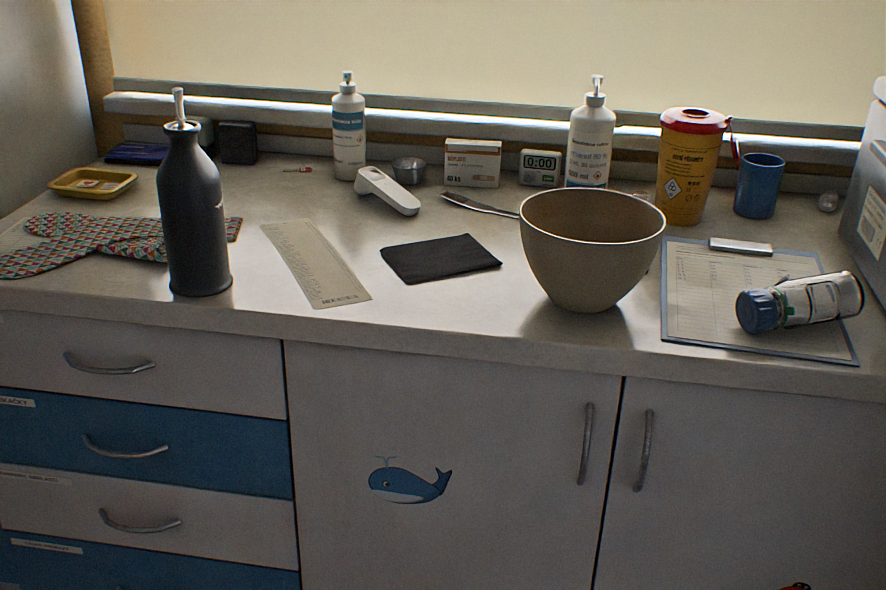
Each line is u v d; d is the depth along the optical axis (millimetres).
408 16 1423
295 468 1192
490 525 1183
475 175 1441
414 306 1073
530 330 1027
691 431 1056
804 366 970
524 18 1394
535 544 1186
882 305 1101
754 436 1045
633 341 1010
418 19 1422
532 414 1083
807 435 1032
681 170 1274
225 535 1278
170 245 1056
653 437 1069
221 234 1069
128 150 1530
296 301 1077
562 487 1131
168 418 1186
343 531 1234
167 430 1197
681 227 1318
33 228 1244
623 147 1446
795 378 973
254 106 1529
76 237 1210
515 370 1056
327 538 1246
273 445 1178
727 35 1356
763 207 1343
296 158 1560
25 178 1411
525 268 1177
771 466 1061
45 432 1238
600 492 1124
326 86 1503
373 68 1474
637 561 1170
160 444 1212
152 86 1548
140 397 1176
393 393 1103
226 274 1098
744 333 1024
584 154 1353
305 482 1201
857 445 1027
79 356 1159
